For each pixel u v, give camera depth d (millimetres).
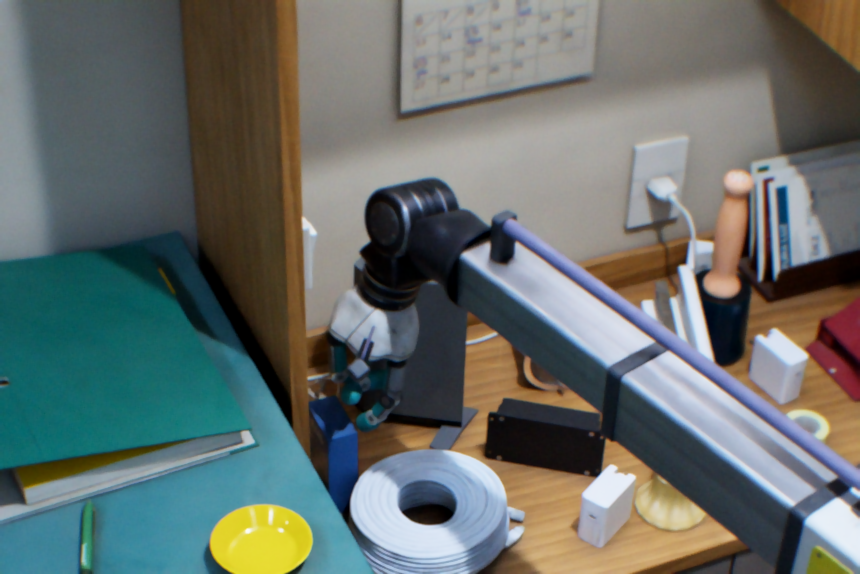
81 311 1700
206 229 1847
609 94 1991
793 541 1345
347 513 1922
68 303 1707
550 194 2065
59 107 1716
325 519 1564
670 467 1451
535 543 1893
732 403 1427
